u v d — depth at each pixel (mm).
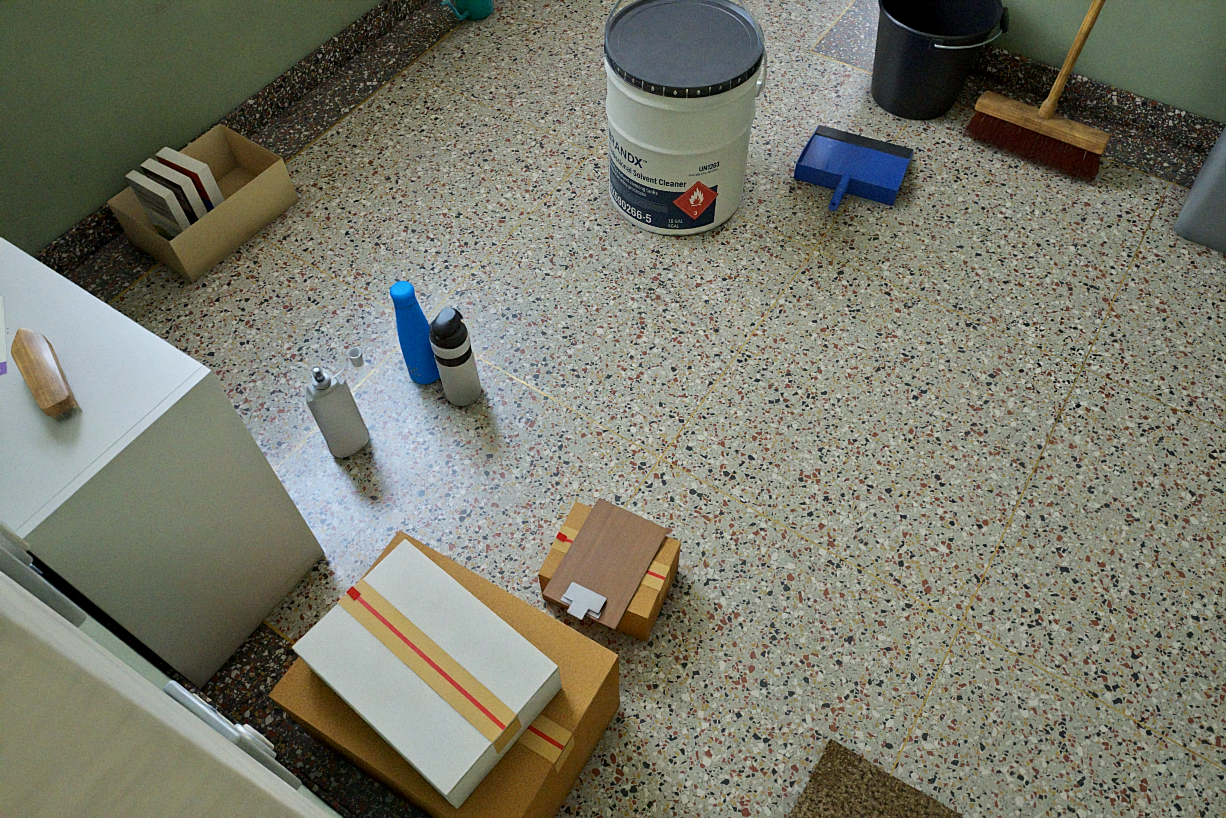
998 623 1594
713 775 1459
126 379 1216
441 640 1252
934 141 2300
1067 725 1496
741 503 1733
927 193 2196
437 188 2225
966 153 2274
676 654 1570
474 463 1788
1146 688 1528
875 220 2147
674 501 1736
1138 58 2204
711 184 2016
